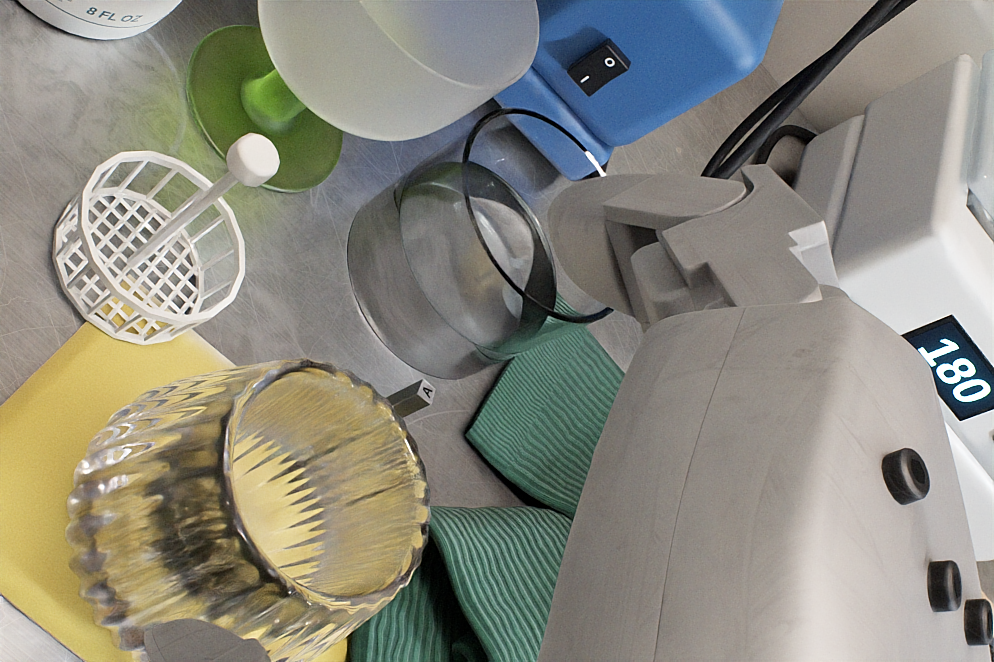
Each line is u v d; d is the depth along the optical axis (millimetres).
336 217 498
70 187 423
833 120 780
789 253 189
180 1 455
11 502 372
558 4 532
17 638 360
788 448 144
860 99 764
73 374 399
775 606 132
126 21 441
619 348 584
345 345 480
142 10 438
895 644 137
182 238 446
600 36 534
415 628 449
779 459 143
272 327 460
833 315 163
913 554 148
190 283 439
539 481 510
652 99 545
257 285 462
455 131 560
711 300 200
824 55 623
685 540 140
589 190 250
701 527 140
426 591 457
